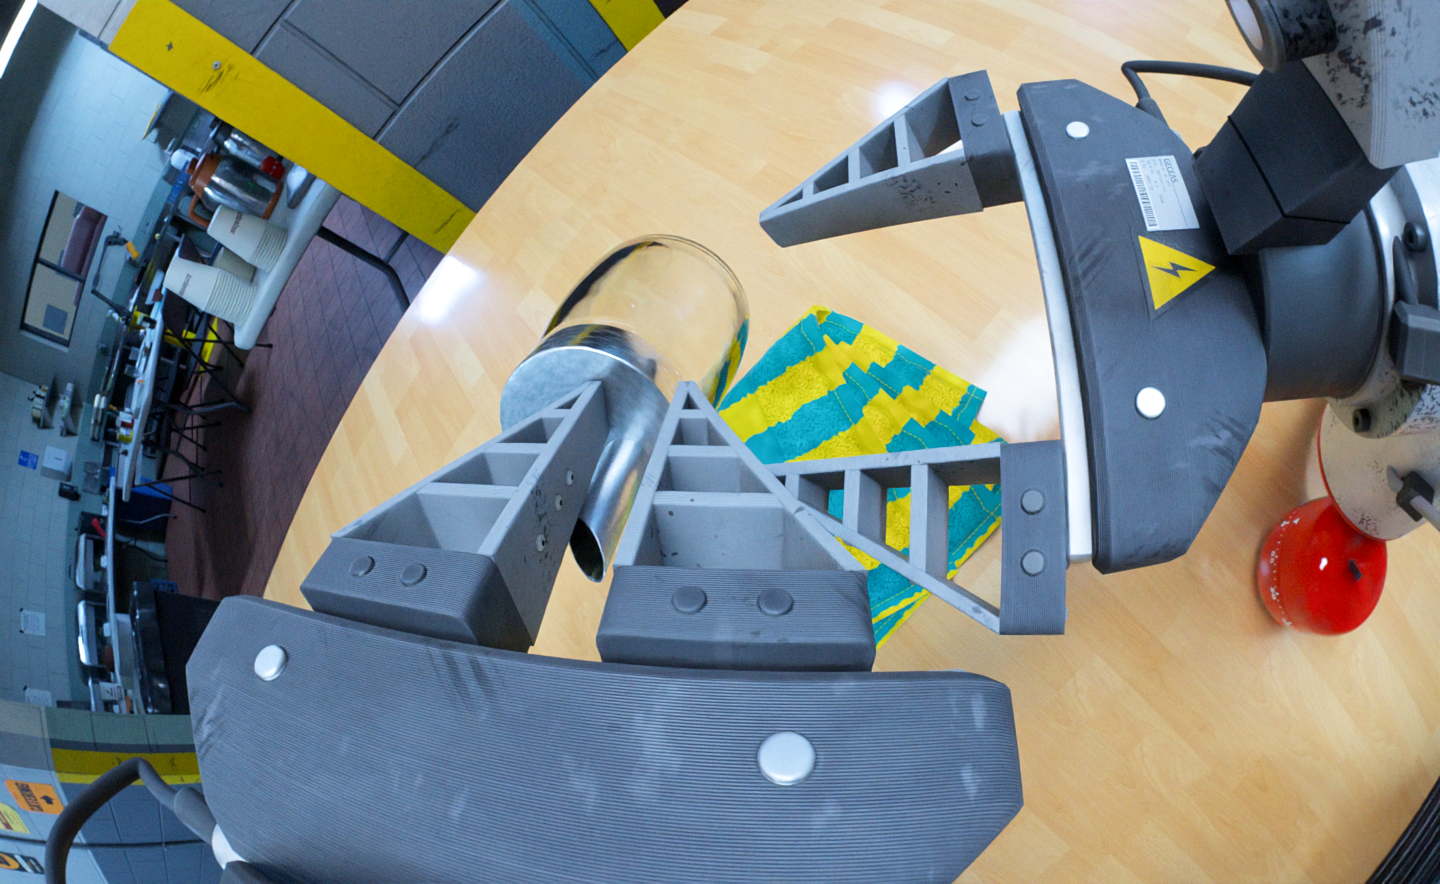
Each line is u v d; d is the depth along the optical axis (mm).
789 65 395
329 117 417
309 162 434
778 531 90
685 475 103
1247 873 156
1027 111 108
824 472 119
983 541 273
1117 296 87
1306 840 142
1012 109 316
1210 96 259
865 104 359
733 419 304
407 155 527
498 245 471
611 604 69
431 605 67
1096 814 213
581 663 58
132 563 2578
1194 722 204
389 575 71
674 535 92
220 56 264
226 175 707
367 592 68
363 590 68
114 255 2381
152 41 181
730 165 389
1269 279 63
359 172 492
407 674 53
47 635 1306
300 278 2327
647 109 442
